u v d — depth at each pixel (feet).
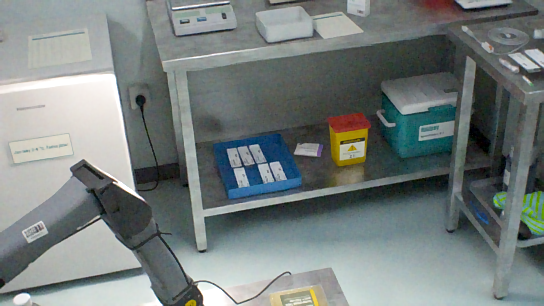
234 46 8.081
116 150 8.152
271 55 8.098
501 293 8.446
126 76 9.984
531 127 7.272
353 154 9.777
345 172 9.728
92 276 9.180
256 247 9.527
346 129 9.506
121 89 10.065
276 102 10.757
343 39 8.210
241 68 10.337
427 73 11.128
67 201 3.507
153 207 10.379
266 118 10.857
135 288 8.958
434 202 10.197
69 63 7.960
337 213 10.076
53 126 7.822
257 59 8.258
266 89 10.606
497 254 8.339
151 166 10.808
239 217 10.093
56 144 7.936
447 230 9.620
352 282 8.885
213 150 10.126
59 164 8.072
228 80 10.385
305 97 10.831
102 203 3.574
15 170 7.982
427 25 8.377
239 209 9.277
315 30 8.368
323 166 9.874
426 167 9.747
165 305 4.349
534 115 7.202
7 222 8.292
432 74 10.258
